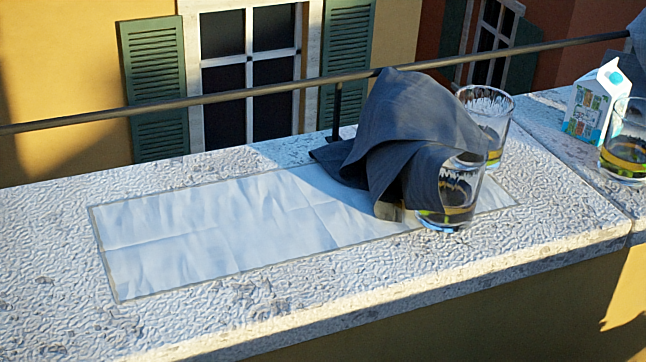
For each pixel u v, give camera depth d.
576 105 1.096
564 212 0.965
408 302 0.860
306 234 0.898
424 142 0.895
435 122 0.929
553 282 1.006
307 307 0.801
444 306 0.936
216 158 1.019
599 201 0.990
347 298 0.817
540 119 1.157
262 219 0.916
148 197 0.939
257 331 0.783
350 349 0.905
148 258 0.847
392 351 0.943
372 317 0.848
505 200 0.978
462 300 0.944
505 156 1.065
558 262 0.940
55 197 0.929
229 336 0.769
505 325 1.016
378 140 0.927
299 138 1.072
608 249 0.971
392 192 0.962
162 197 0.940
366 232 0.908
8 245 0.852
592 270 1.030
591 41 1.164
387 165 0.918
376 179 0.928
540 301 1.019
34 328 0.754
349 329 0.884
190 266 0.841
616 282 1.073
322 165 1.002
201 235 0.885
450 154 0.874
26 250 0.847
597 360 1.179
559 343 1.102
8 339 0.741
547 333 1.072
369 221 0.925
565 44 1.144
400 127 0.927
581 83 1.078
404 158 0.899
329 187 0.978
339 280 0.837
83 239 0.868
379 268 0.857
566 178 1.029
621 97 1.081
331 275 0.843
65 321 0.764
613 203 0.995
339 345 0.892
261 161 1.019
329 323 0.823
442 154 0.872
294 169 1.007
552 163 1.058
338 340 0.886
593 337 1.133
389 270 0.856
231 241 0.879
